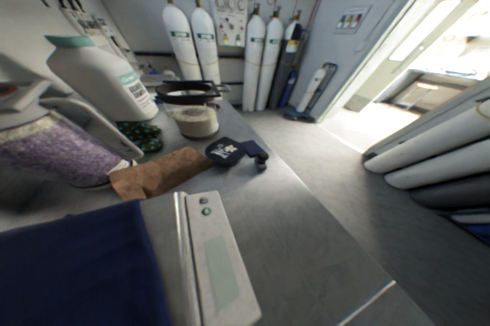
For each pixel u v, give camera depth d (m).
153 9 1.205
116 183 0.272
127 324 0.121
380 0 1.144
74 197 0.264
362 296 0.184
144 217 0.194
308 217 0.263
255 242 0.225
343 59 1.541
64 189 0.275
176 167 0.336
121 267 0.150
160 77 1.099
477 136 0.845
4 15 0.350
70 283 0.138
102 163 0.245
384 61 2.104
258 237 0.231
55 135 0.180
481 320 0.688
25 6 0.418
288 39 1.618
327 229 0.248
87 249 0.160
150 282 0.141
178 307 0.133
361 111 2.653
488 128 0.792
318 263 0.209
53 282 0.138
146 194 0.277
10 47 0.336
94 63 0.326
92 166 0.232
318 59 1.805
